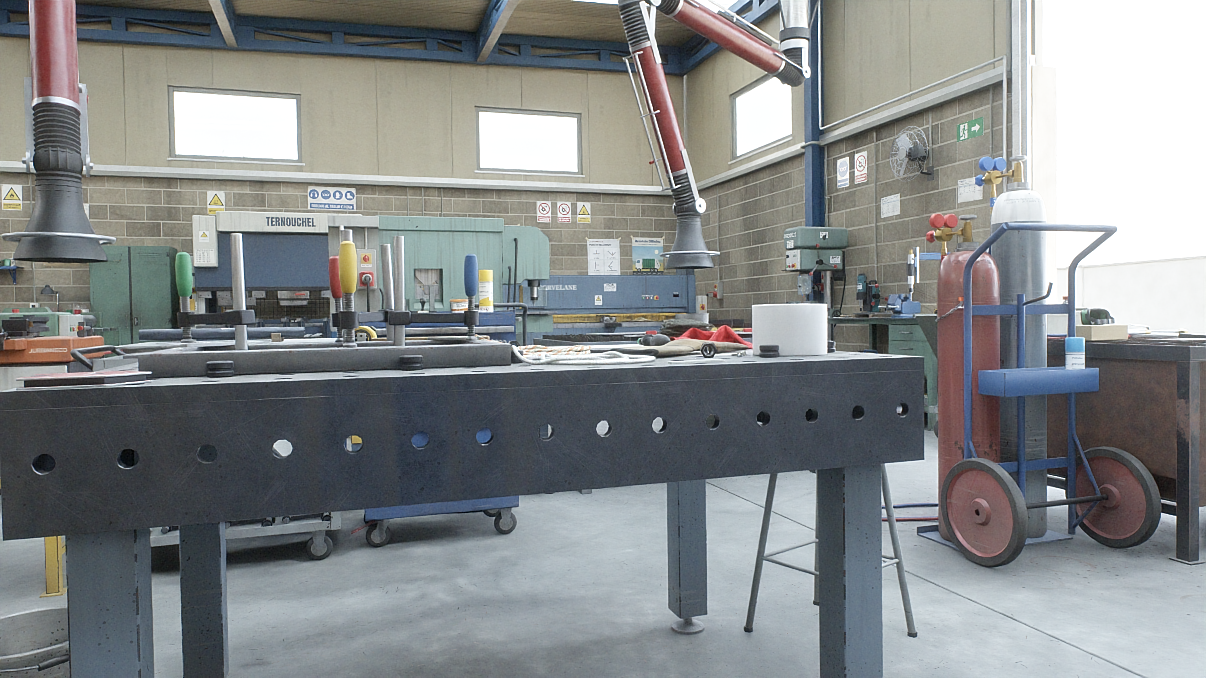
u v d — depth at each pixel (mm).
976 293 3079
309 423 1176
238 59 10161
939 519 3230
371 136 10691
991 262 3102
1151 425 3016
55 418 1074
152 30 9850
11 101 9402
